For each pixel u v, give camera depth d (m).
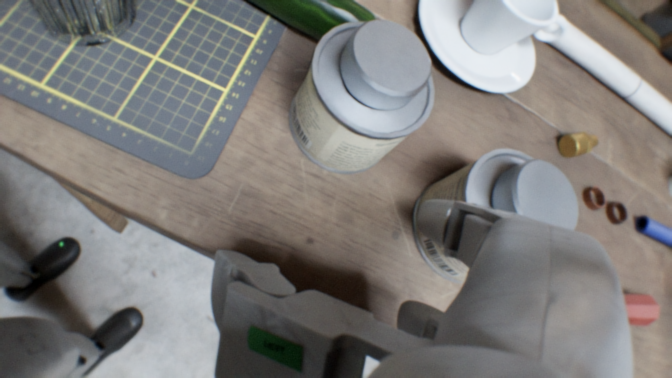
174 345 0.948
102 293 0.934
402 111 0.222
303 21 0.271
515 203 0.199
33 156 0.211
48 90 0.222
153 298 0.967
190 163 0.235
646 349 0.303
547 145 0.337
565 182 0.214
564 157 0.339
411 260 0.262
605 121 0.375
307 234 0.246
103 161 0.223
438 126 0.305
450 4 0.341
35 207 0.944
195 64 0.257
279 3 0.265
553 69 0.374
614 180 0.352
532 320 0.069
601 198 0.332
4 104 0.214
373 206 0.267
